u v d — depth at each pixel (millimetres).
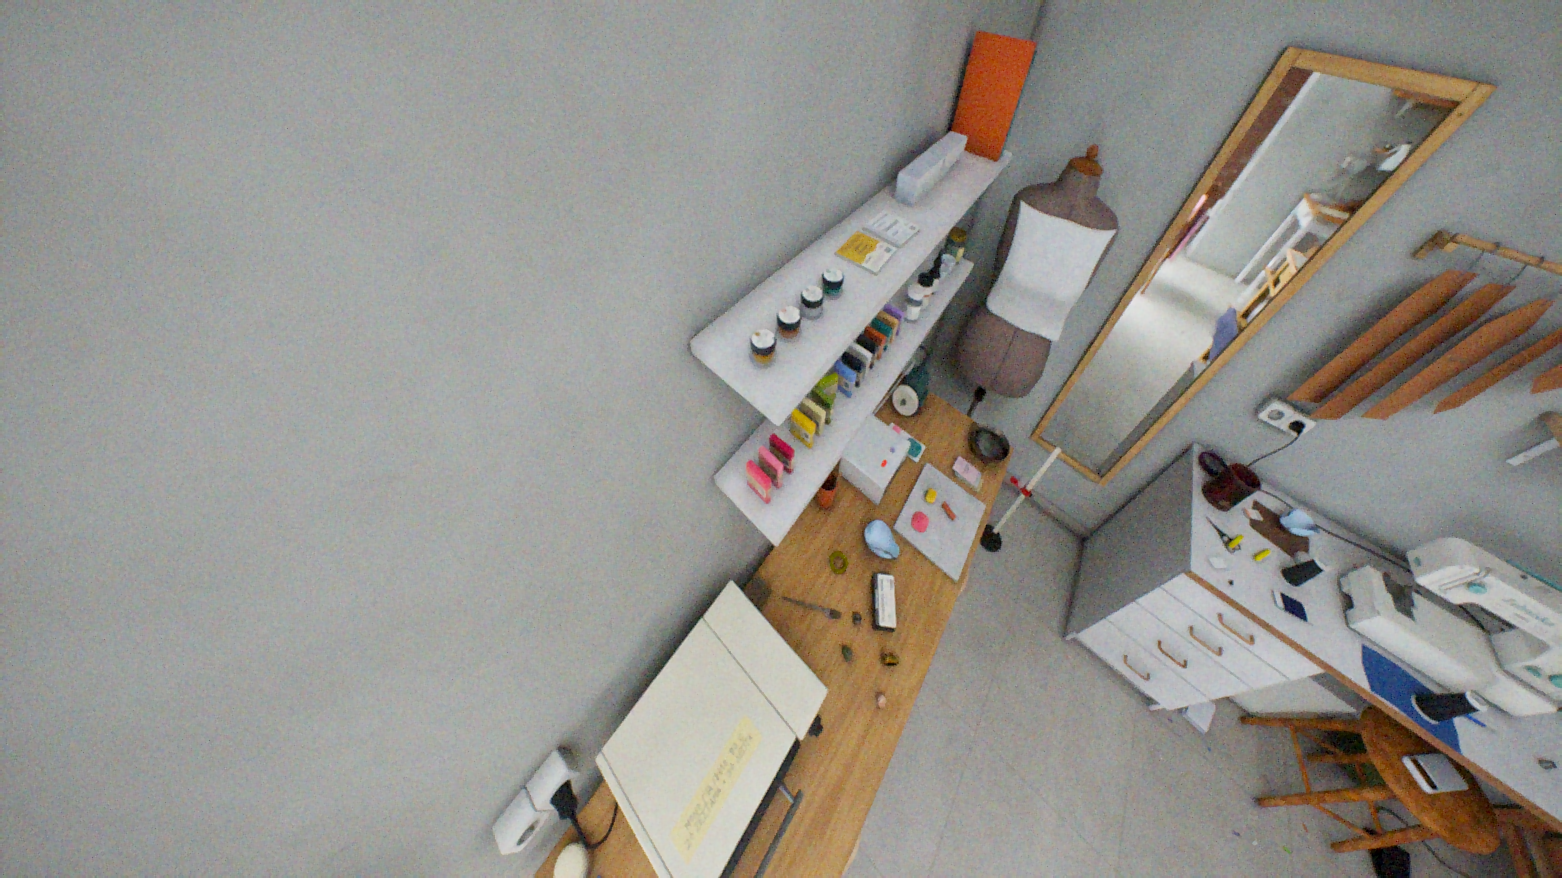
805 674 743
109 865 230
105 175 147
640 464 528
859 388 843
